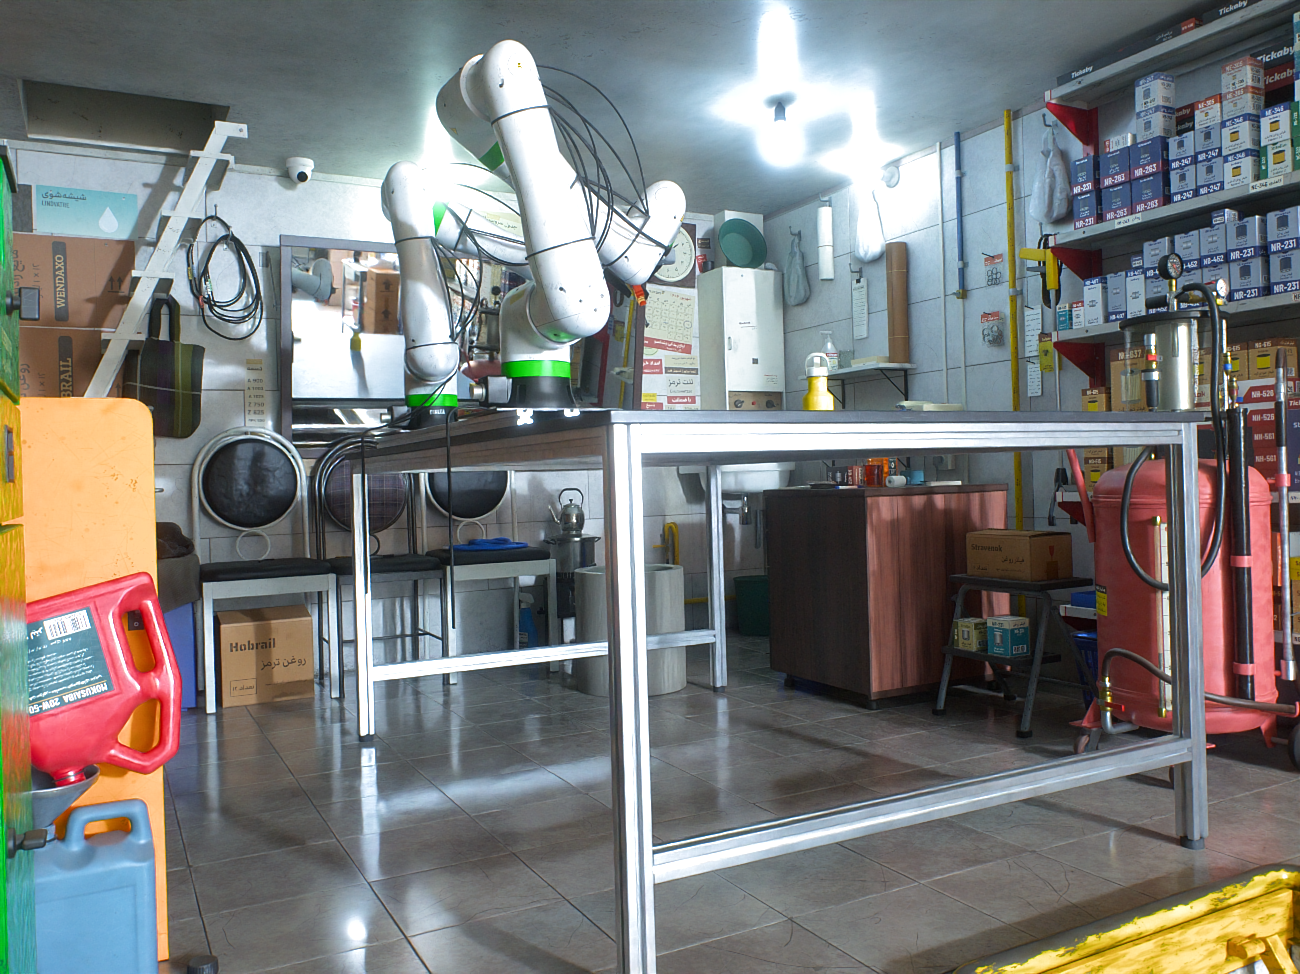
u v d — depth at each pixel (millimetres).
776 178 4588
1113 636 2619
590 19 2946
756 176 4548
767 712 3365
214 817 2453
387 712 3530
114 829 1677
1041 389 3725
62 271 3863
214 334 4113
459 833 2290
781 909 1842
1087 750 2668
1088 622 3470
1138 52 3105
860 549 3336
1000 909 1814
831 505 3462
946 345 4144
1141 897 1847
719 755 2865
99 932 1538
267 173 4206
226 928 1830
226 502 3976
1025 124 3765
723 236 5079
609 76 3368
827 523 3483
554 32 3024
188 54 3102
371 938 1773
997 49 3242
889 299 4293
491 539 4378
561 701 3622
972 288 4013
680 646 3760
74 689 1535
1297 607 2734
